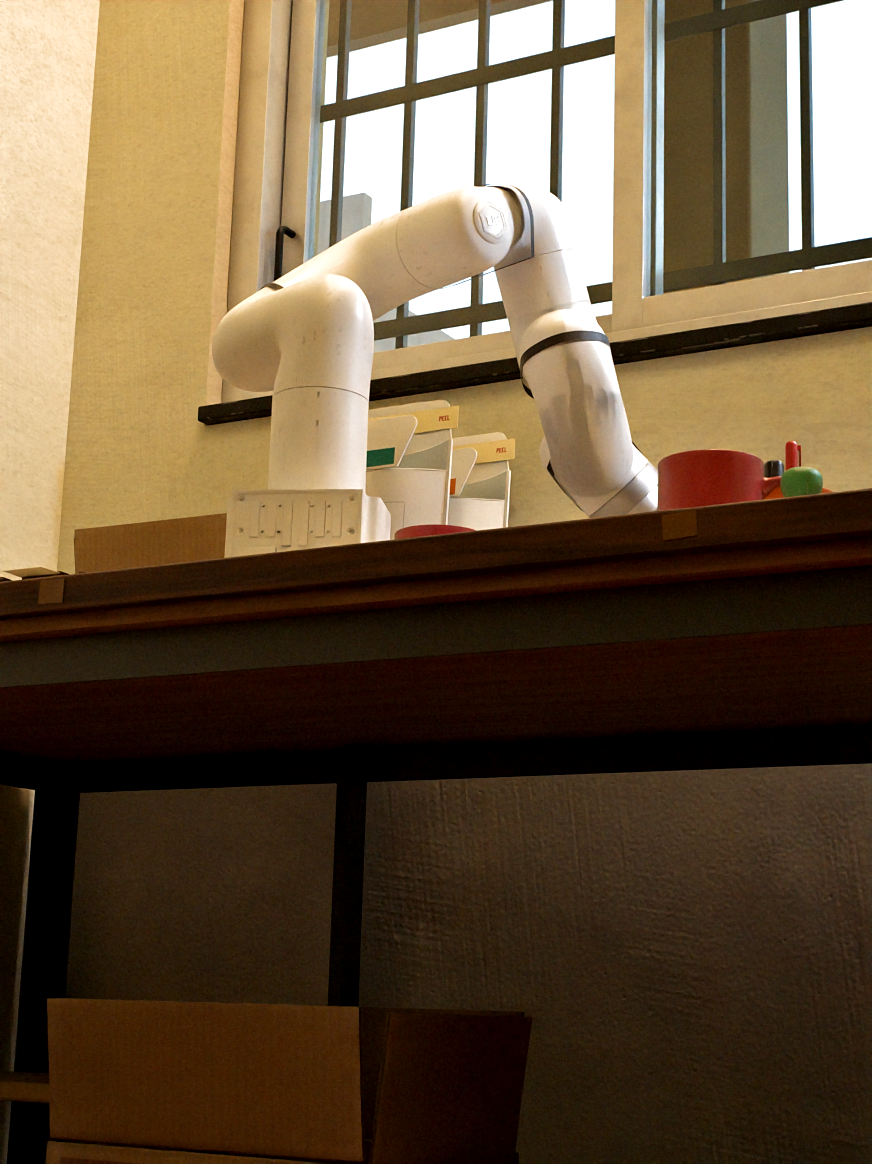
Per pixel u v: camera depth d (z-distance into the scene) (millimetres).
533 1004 2011
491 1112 1497
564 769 1999
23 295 2451
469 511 2060
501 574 1315
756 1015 1892
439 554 1329
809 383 2003
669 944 1951
